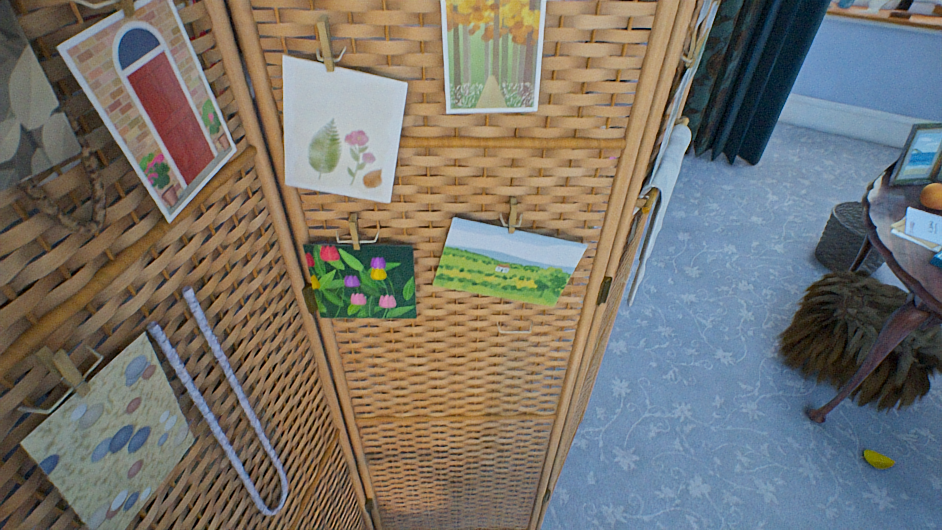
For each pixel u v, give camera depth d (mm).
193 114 416
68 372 334
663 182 703
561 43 486
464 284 676
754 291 2123
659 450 1562
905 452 1580
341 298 686
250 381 589
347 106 502
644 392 1723
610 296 947
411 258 641
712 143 3031
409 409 909
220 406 544
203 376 506
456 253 638
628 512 1417
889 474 1524
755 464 1536
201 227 466
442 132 543
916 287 1259
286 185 570
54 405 334
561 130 544
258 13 457
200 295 480
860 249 1896
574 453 1547
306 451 779
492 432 966
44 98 298
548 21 471
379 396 871
